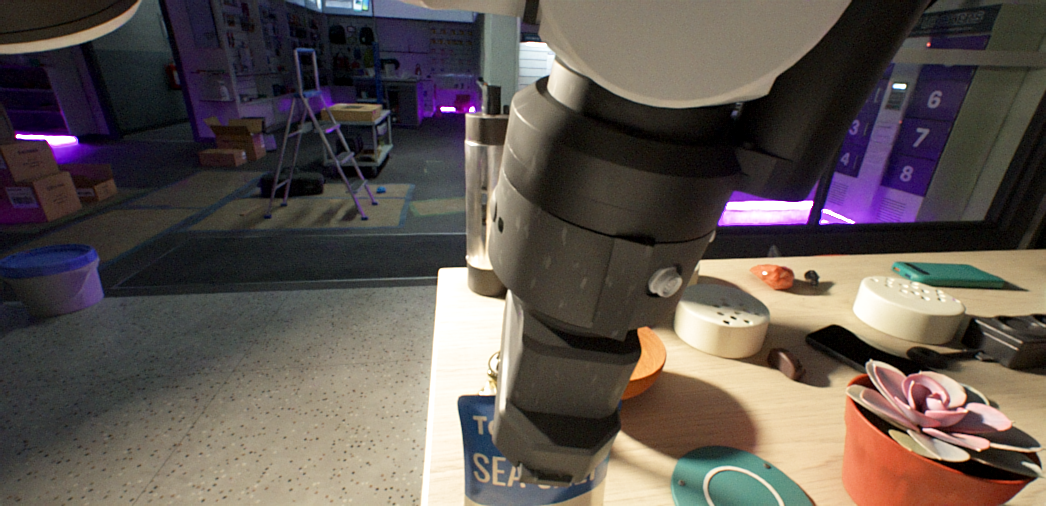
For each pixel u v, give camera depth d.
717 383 0.492
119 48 6.434
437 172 5.289
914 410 0.319
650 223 0.141
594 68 0.102
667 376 0.500
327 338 2.119
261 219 3.561
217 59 5.975
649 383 0.423
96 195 3.755
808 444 0.417
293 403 1.717
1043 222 3.129
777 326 0.609
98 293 2.330
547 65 5.585
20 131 5.563
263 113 7.098
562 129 0.138
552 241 0.152
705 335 0.537
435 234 3.435
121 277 2.582
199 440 1.541
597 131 0.135
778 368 0.517
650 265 0.152
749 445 0.412
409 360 1.996
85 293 2.261
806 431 0.432
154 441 1.533
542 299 0.165
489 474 0.276
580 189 0.139
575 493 0.283
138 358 1.928
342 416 1.667
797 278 0.757
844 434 0.431
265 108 7.176
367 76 8.085
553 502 0.281
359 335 2.155
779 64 0.093
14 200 3.212
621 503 0.351
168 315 2.241
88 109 5.913
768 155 0.145
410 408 1.722
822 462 0.398
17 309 2.244
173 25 5.769
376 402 1.743
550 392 0.188
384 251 3.091
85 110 5.868
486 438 0.270
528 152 0.148
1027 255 0.906
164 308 2.298
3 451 1.487
